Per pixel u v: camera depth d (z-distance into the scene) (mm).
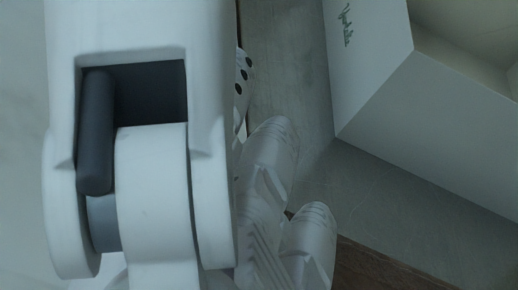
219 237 112
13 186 537
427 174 968
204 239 112
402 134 939
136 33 116
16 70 589
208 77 116
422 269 889
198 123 112
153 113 123
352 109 933
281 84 946
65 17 118
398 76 900
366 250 859
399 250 889
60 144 113
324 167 905
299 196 864
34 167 552
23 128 565
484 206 994
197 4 118
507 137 943
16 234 519
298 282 233
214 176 111
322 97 967
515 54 1166
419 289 864
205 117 113
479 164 962
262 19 994
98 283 150
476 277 922
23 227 524
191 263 115
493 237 973
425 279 876
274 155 254
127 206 111
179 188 111
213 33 118
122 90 120
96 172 109
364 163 938
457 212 967
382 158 956
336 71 986
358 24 985
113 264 153
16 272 505
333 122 952
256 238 155
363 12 986
